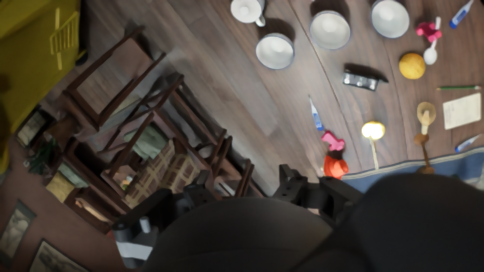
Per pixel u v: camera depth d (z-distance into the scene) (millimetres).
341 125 730
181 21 1398
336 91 650
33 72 1168
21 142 2452
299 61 620
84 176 2894
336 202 134
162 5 1333
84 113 1079
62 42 1299
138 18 1440
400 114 623
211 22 1359
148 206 135
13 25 743
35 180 2794
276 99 737
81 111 1065
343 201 126
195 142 2269
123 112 2255
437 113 564
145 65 1537
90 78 2031
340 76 612
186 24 1408
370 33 494
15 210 2379
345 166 769
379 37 491
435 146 647
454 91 490
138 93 2003
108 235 3568
